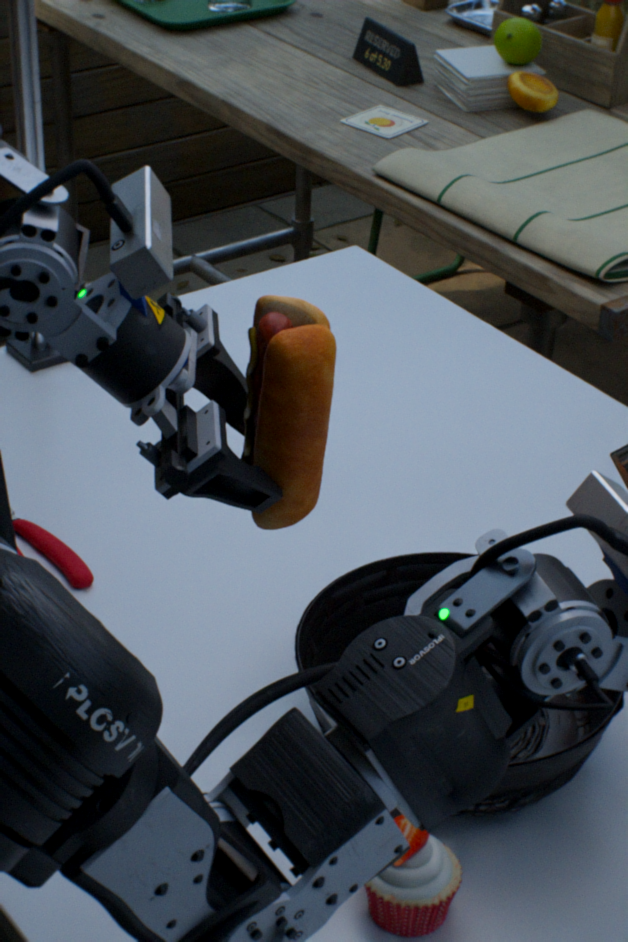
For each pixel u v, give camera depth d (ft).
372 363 5.959
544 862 3.950
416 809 2.835
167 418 3.049
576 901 3.850
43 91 11.563
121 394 3.100
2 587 2.129
